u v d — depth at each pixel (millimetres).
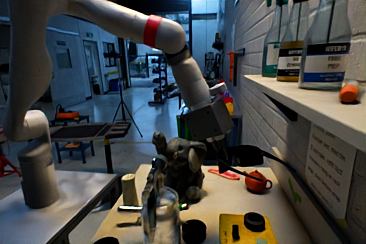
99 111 6717
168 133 4582
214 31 11188
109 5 559
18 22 562
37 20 556
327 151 593
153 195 495
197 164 823
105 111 6704
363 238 474
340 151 537
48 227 741
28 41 585
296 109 337
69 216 785
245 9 2029
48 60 642
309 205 657
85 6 583
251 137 1647
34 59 615
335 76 419
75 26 8060
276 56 711
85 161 3337
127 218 745
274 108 1071
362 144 196
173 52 571
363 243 475
